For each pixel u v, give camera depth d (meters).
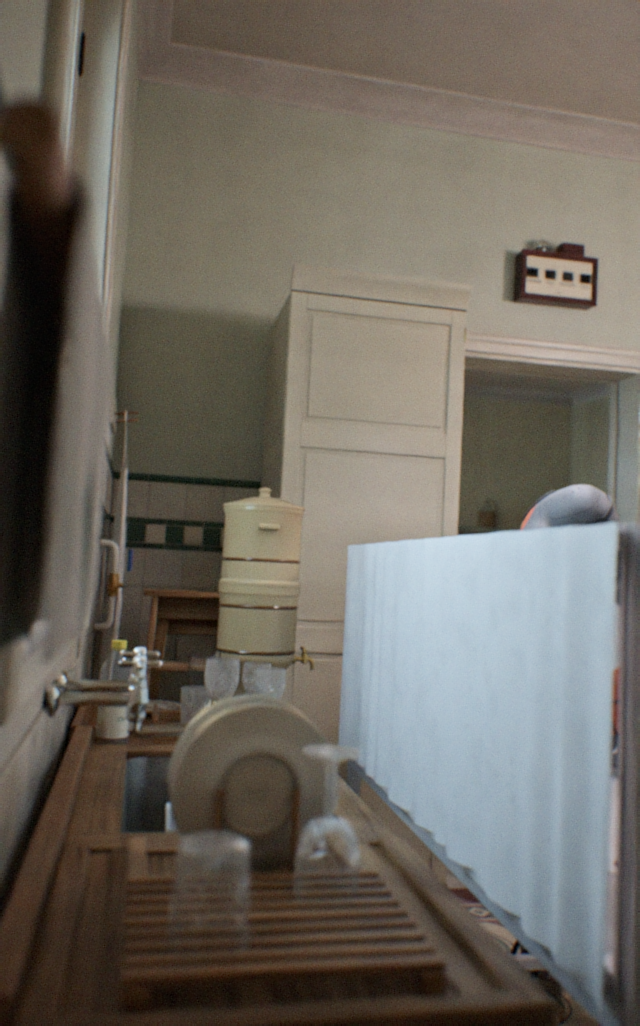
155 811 1.820
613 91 3.727
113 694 1.474
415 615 1.856
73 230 0.528
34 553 0.731
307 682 3.021
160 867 1.140
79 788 1.513
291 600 2.428
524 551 1.332
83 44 2.174
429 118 3.873
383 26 3.364
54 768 1.664
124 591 3.451
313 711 3.019
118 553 2.724
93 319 0.644
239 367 3.622
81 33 2.204
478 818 1.476
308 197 3.739
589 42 3.397
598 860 1.070
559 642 1.199
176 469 3.536
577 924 1.111
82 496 0.572
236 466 3.590
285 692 2.999
